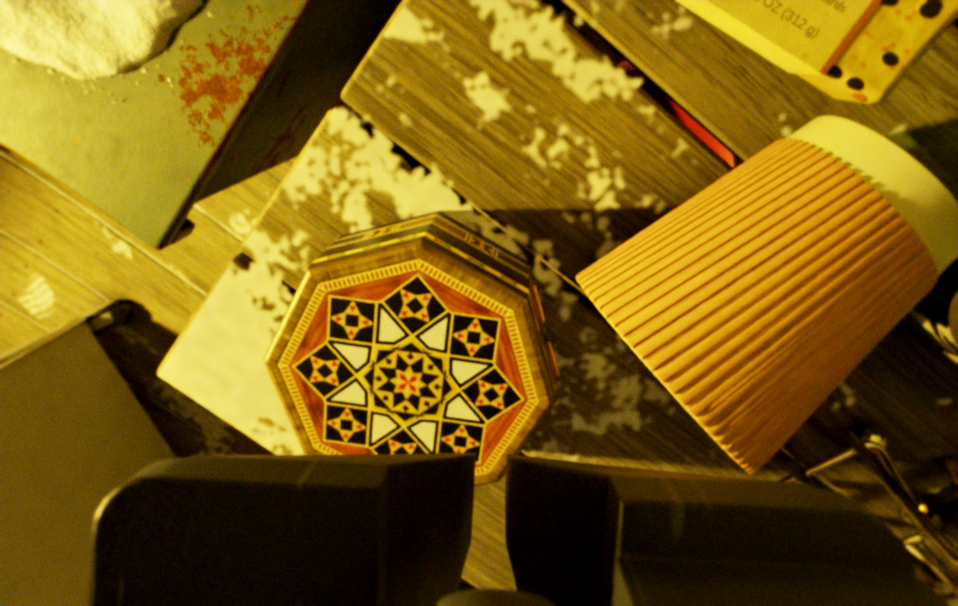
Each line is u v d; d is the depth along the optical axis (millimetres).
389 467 68
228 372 334
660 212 287
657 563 61
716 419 208
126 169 502
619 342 311
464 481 115
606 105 272
